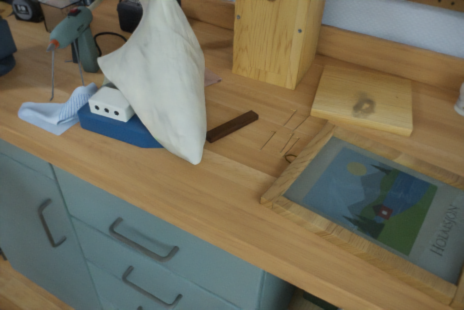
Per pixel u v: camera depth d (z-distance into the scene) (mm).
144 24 623
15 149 801
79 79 853
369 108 775
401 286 508
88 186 732
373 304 489
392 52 886
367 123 752
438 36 854
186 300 806
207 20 1084
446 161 694
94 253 913
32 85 829
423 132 754
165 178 639
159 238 709
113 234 709
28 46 956
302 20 751
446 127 769
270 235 561
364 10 899
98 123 697
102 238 839
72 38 741
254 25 801
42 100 789
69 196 800
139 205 636
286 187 610
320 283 514
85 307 1212
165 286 818
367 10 896
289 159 683
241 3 785
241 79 876
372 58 917
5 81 837
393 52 885
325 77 860
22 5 1023
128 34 1024
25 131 715
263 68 852
